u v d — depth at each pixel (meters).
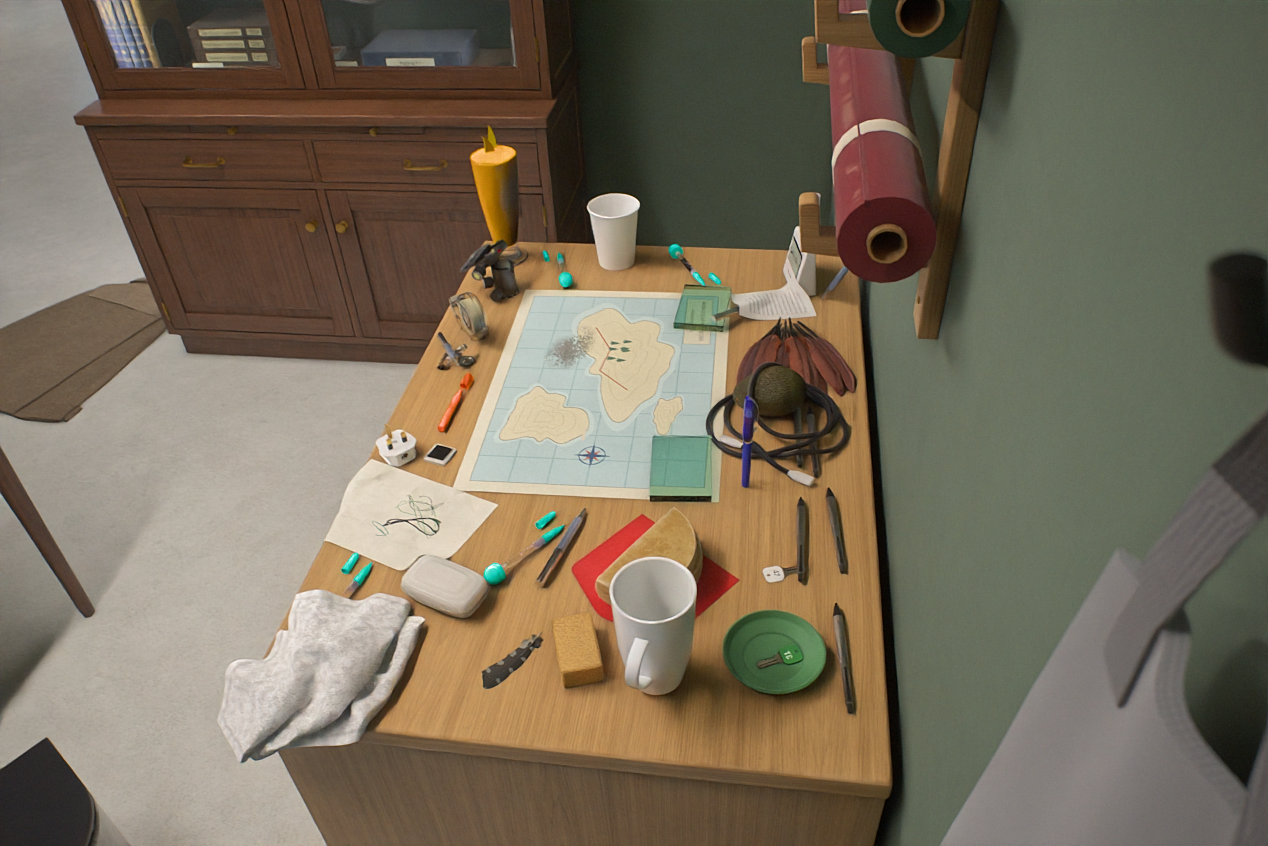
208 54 2.627
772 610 1.053
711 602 1.089
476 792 1.060
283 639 1.047
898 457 1.124
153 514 2.507
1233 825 0.230
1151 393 0.389
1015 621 0.574
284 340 2.997
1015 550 0.584
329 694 0.972
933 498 0.878
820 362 1.411
